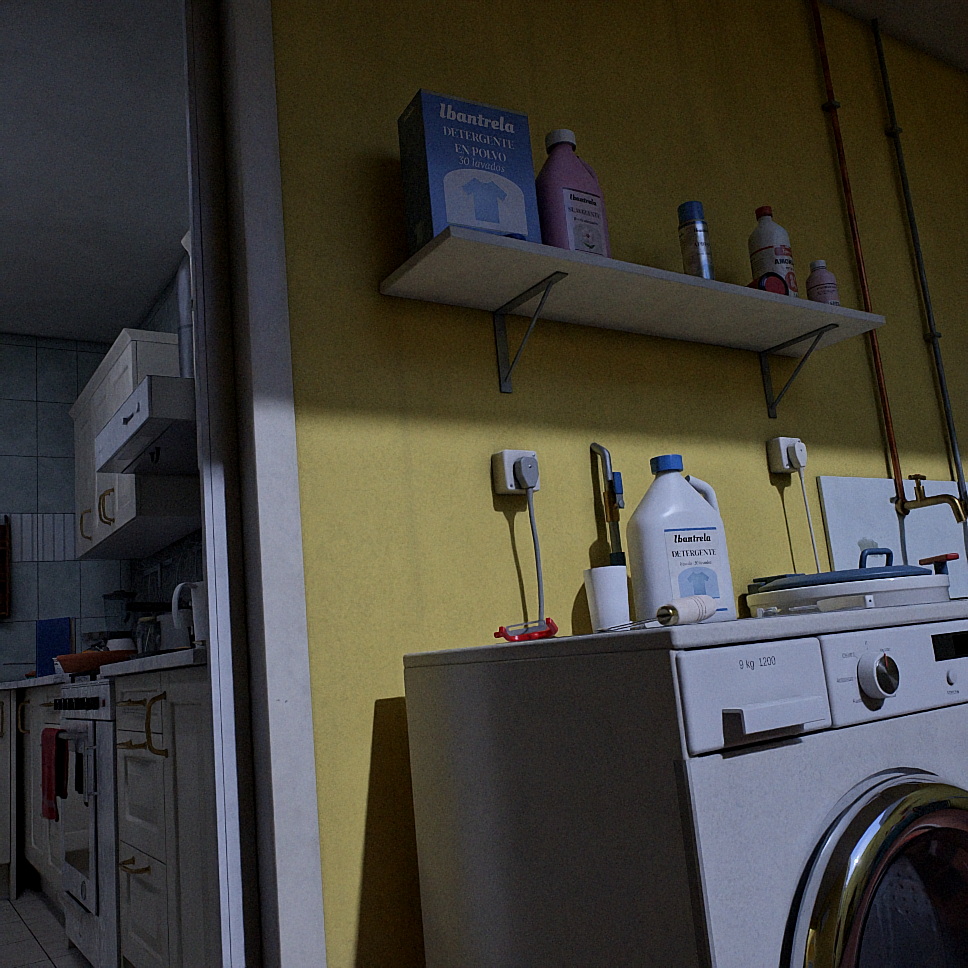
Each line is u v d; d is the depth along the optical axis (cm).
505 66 178.5
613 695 94.3
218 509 138.9
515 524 157.7
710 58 216.3
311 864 125.6
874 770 99.9
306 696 130.1
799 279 218.1
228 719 133.5
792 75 234.3
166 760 206.6
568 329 173.7
